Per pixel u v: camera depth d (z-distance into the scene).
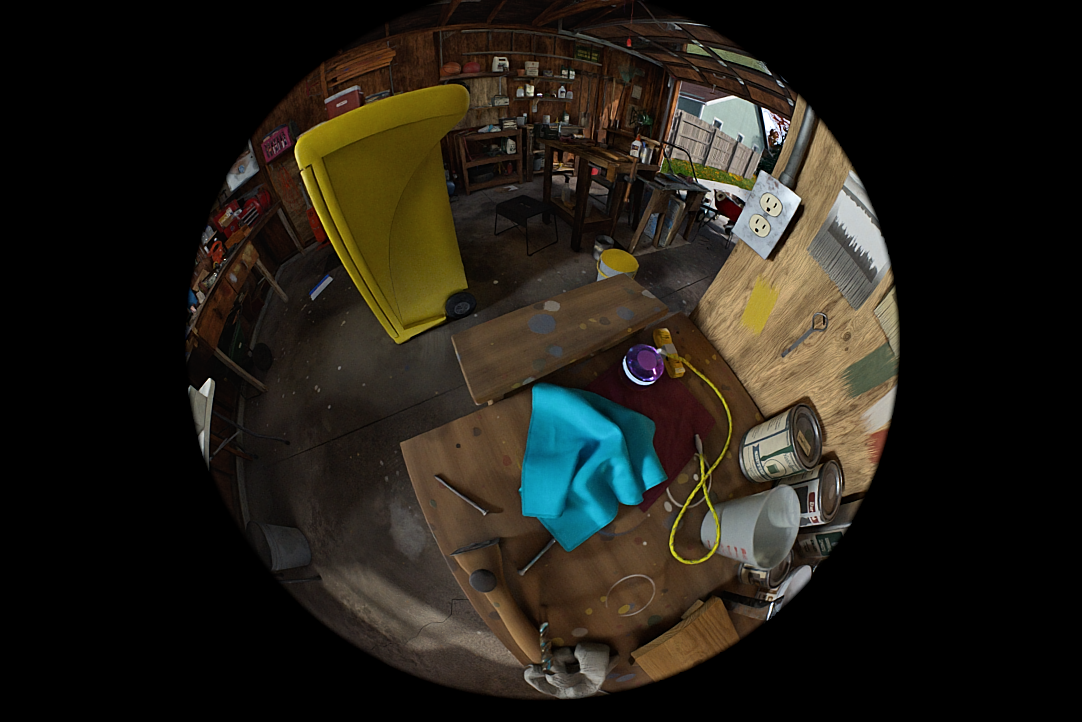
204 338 0.406
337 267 1.861
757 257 0.266
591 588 0.199
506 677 0.318
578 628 0.159
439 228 0.986
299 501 0.719
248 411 0.921
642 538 0.238
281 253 1.894
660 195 1.497
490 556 0.207
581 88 2.107
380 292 1.024
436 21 0.688
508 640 0.144
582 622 0.165
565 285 1.696
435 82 1.457
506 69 1.518
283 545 0.389
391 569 0.658
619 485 0.258
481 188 2.751
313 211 1.740
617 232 2.169
